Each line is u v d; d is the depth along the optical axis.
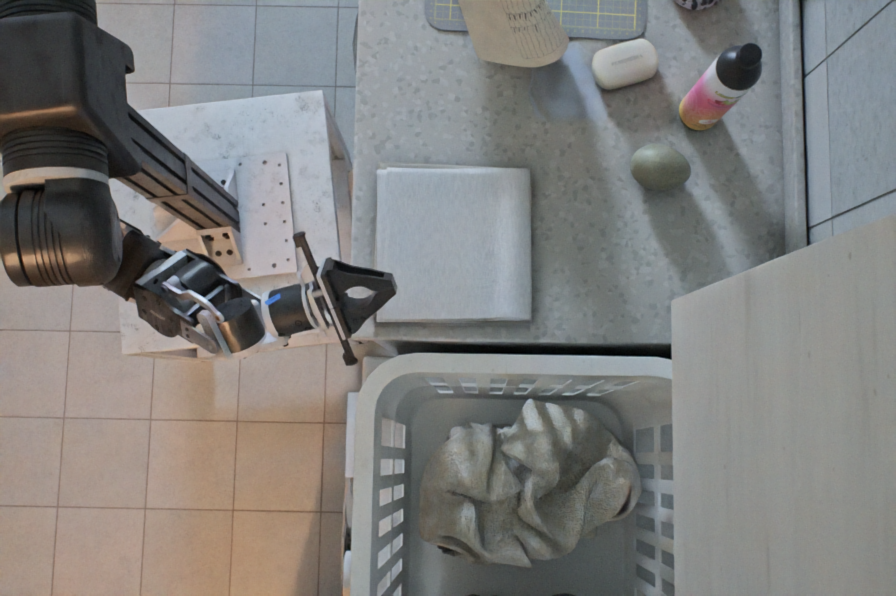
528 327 1.143
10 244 0.833
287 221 1.585
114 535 1.992
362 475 0.915
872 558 0.321
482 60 1.186
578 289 1.149
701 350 0.544
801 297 0.391
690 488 0.563
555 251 1.155
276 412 2.023
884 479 0.314
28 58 0.832
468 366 0.928
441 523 1.061
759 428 0.440
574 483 1.103
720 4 1.194
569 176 1.167
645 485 1.082
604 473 1.073
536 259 1.154
